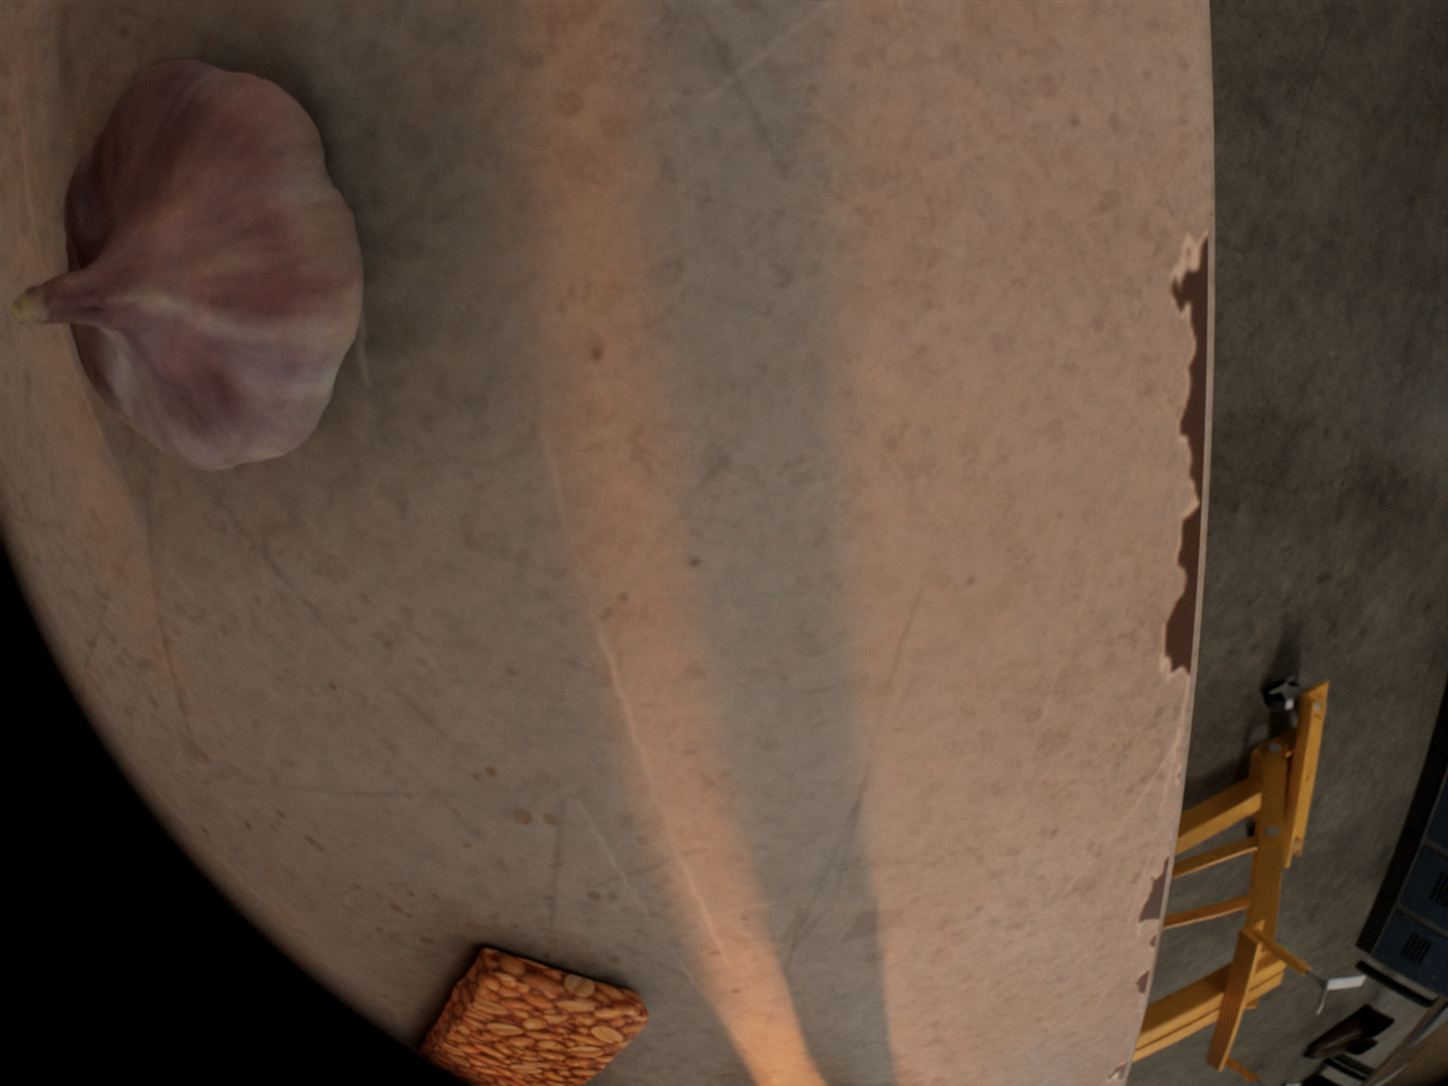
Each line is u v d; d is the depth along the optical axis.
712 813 0.166
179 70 0.098
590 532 0.153
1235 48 1.377
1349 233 1.518
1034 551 0.193
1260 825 1.303
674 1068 0.163
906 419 0.178
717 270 0.160
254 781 0.120
